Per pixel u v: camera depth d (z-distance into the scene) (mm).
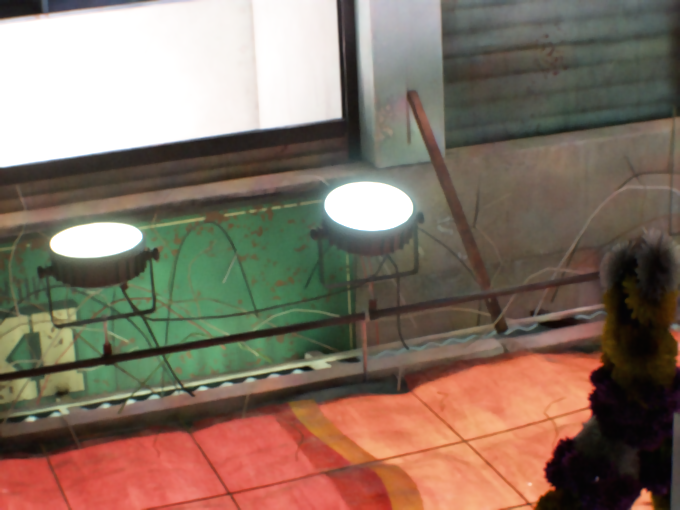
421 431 4097
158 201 4893
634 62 5437
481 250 5283
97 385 4973
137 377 5007
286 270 5051
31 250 4770
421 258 5222
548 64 5332
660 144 5372
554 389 4213
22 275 4786
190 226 4905
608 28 5359
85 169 4948
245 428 4158
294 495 3686
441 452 3958
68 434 4213
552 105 5384
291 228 5012
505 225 5281
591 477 1168
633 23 5383
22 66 5934
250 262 5004
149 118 6152
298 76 5716
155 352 4165
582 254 5409
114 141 6137
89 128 6090
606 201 4938
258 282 5034
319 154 5185
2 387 4876
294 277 5067
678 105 5540
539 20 5273
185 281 4956
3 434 4170
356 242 4171
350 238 4171
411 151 5092
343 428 4128
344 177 5049
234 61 6187
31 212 4856
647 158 5373
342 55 5129
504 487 3752
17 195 4909
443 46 5193
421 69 5015
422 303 4370
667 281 1139
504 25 5240
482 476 3778
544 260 5370
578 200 5339
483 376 4330
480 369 4379
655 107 5514
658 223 5467
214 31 6124
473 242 4753
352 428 4130
